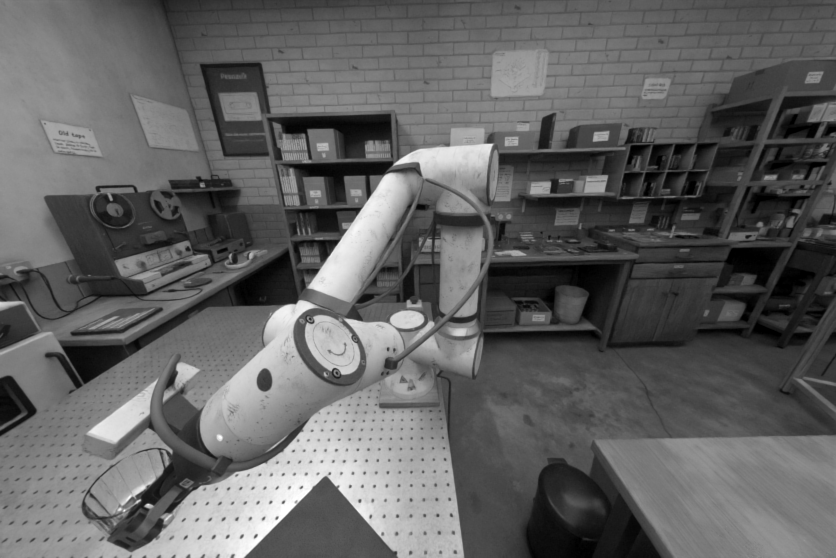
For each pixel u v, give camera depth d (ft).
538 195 6.441
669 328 6.697
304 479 1.755
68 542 1.474
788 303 7.192
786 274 8.186
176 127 6.067
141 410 0.774
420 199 1.766
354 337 0.852
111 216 4.069
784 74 5.271
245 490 1.701
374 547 1.374
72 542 1.474
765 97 5.435
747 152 6.938
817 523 1.477
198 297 4.257
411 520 1.531
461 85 6.397
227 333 3.475
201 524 1.537
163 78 5.792
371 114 5.751
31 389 2.621
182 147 6.213
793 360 6.392
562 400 5.430
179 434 0.810
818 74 5.257
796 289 7.145
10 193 3.563
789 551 1.371
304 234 6.977
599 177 6.518
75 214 3.832
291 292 8.410
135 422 0.744
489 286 8.333
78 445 2.024
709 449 1.882
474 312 1.935
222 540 1.466
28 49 3.761
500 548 3.298
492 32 6.028
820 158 6.563
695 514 1.529
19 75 3.669
